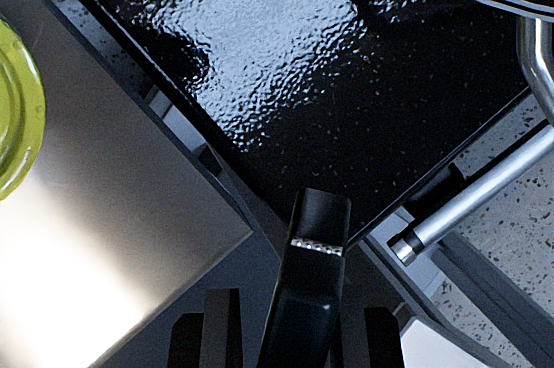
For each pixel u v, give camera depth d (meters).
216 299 0.236
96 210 0.377
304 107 0.384
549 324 0.999
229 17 0.368
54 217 0.376
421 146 0.396
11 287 0.383
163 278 0.390
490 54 0.387
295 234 0.234
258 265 1.112
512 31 0.385
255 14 0.369
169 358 0.226
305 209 0.247
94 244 0.382
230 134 0.384
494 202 1.397
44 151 0.367
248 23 0.370
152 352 1.131
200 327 0.235
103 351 0.398
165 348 1.131
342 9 0.373
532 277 1.447
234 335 0.224
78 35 0.375
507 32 0.384
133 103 0.365
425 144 0.396
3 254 0.378
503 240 1.420
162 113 1.150
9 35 0.343
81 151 0.368
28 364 0.395
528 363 1.497
